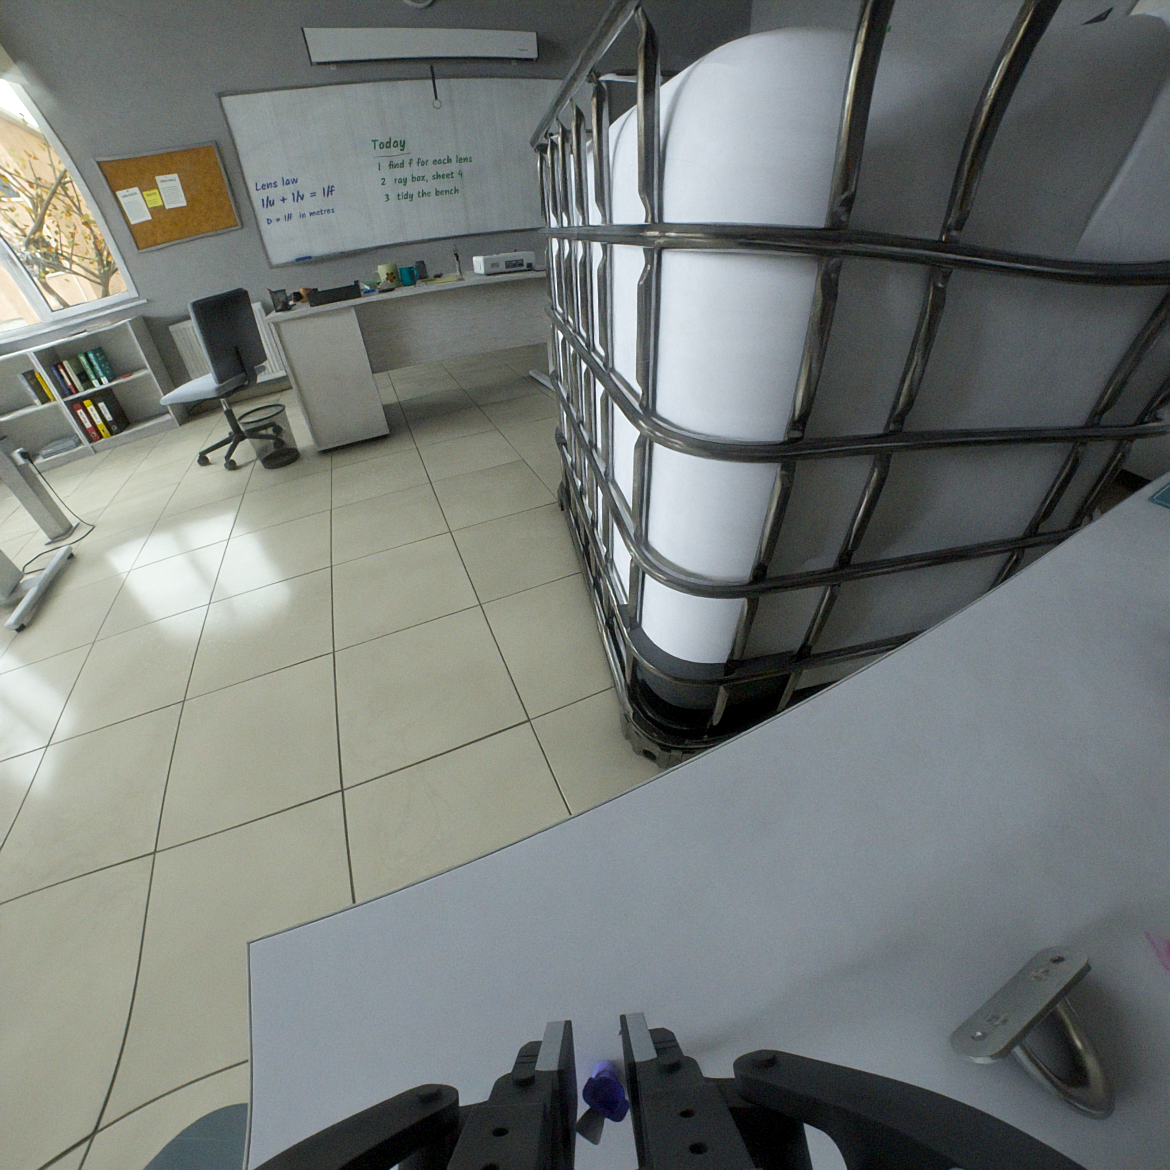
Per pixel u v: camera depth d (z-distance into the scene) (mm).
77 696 1189
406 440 2472
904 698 221
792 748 206
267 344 3303
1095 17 1722
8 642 1396
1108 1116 100
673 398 533
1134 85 317
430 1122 63
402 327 2287
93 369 2731
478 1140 50
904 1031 120
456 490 1983
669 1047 93
